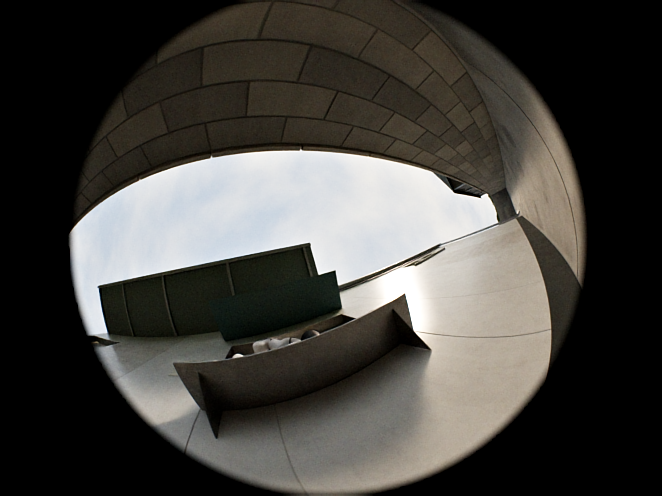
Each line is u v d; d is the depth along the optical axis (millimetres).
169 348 773
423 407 200
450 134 990
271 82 436
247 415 261
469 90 426
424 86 518
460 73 314
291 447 139
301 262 2252
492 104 360
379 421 210
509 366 116
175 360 575
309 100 606
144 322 979
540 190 333
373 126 890
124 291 881
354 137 979
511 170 1140
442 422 113
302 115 697
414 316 847
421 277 1793
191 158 622
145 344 660
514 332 208
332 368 481
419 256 4199
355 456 98
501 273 665
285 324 1426
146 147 339
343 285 3058
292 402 361
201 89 297
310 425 238
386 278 2756
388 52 322
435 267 2001
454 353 356
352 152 1116
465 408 110
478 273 943
